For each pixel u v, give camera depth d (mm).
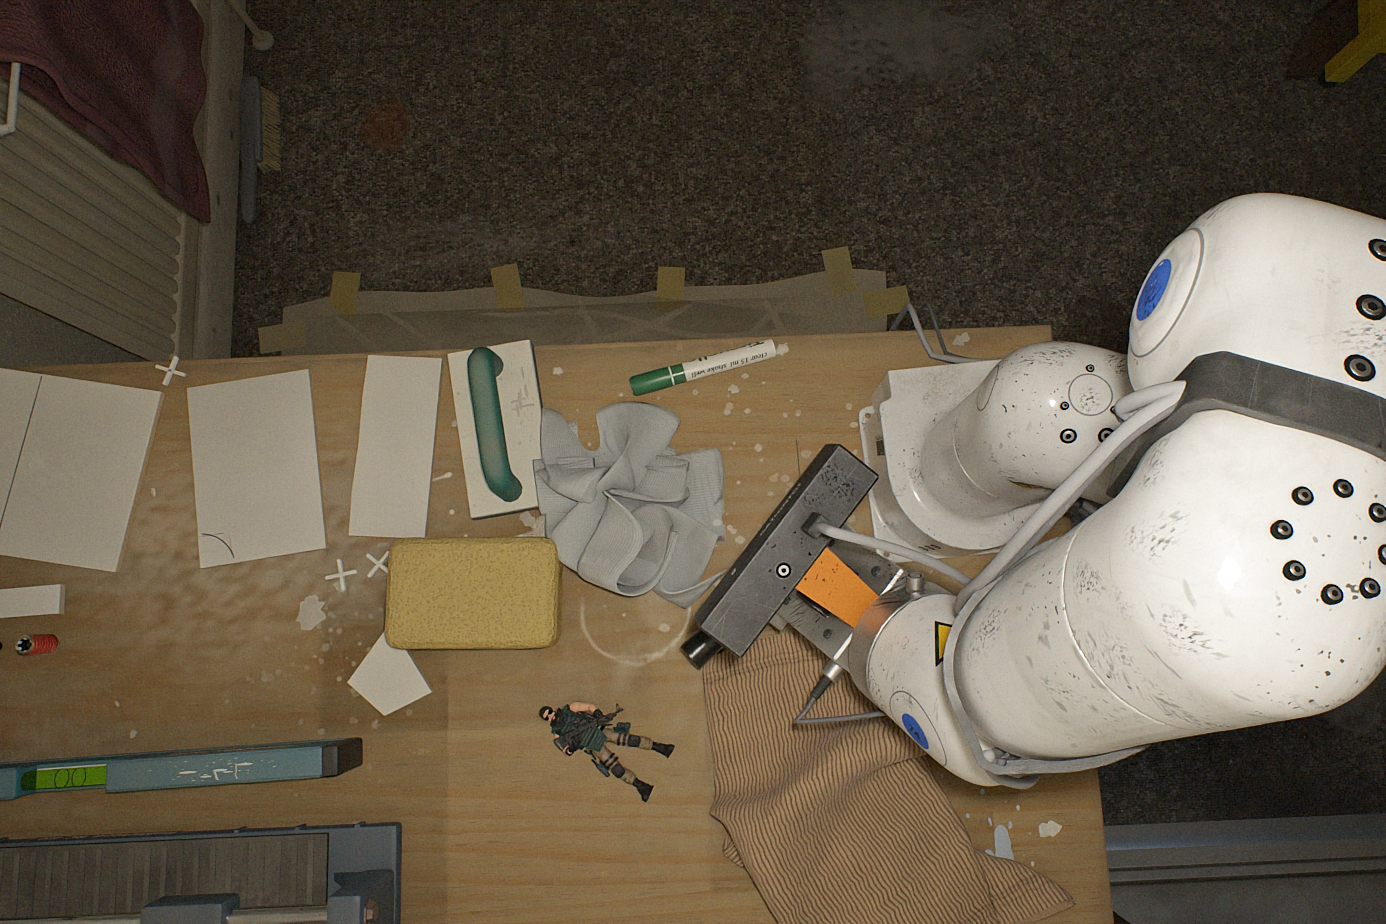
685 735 697
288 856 660
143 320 1270
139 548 719
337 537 721
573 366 743
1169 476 244
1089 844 684
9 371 735
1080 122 1643
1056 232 1609
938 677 435
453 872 681
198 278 1498
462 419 723
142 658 706
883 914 654
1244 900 1432
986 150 1634
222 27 1592
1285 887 1435
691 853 683
